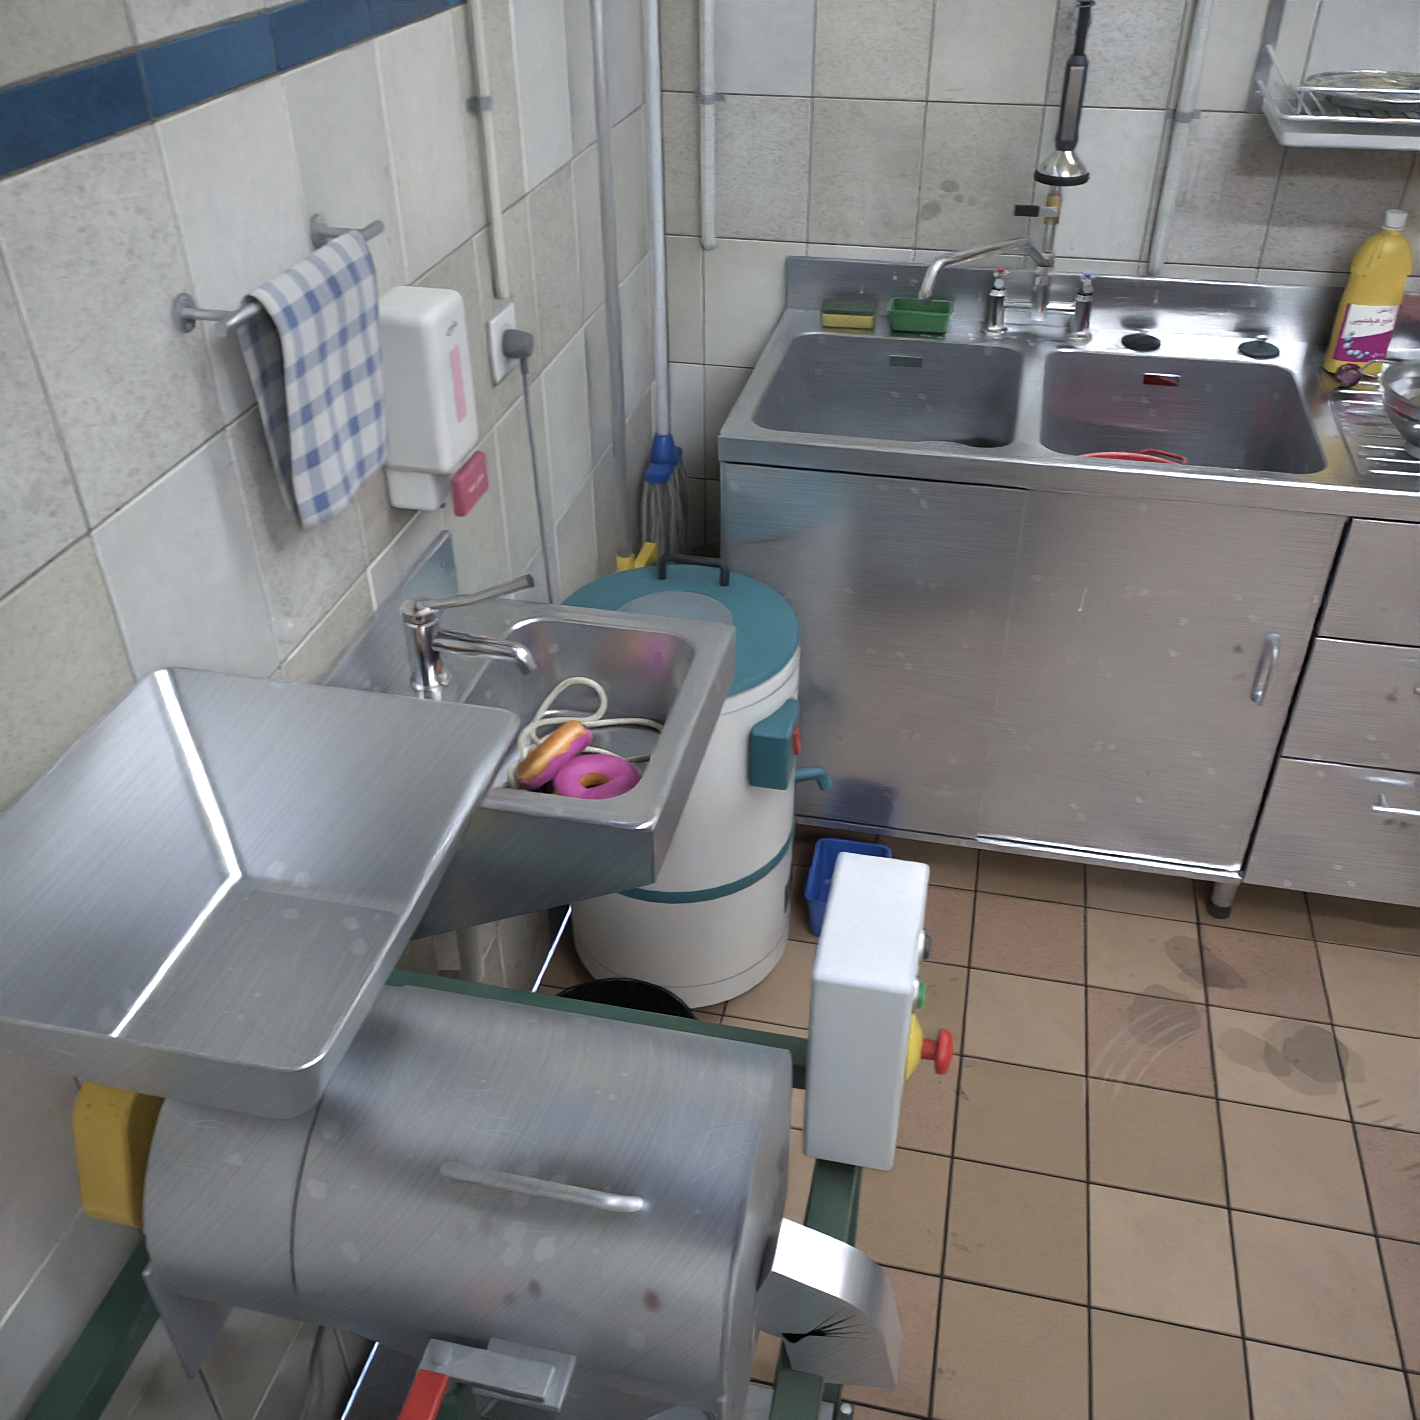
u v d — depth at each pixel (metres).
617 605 2.016
